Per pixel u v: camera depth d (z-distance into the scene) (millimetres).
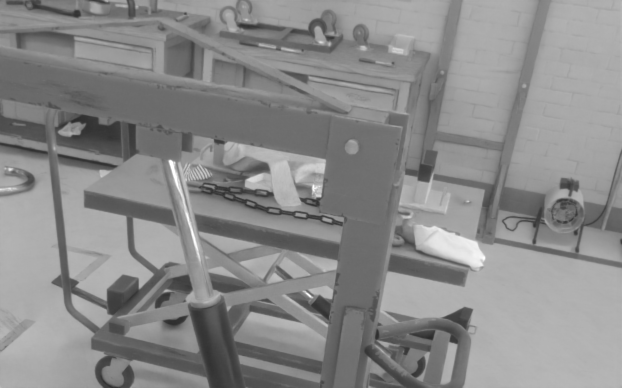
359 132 1241
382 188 1273
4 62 1361
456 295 3923
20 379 2989
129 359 2821
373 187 1277
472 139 4750
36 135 4901
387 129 1227
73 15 4448
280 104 1269
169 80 1326
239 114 1292
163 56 4389
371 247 1337
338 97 4260
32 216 4229
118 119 1354
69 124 5074
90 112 1362
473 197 2795
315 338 3447
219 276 3305
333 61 4189
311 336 3458
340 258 1362
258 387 2720
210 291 1500
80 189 4607
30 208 4314
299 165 2773
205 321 1499
